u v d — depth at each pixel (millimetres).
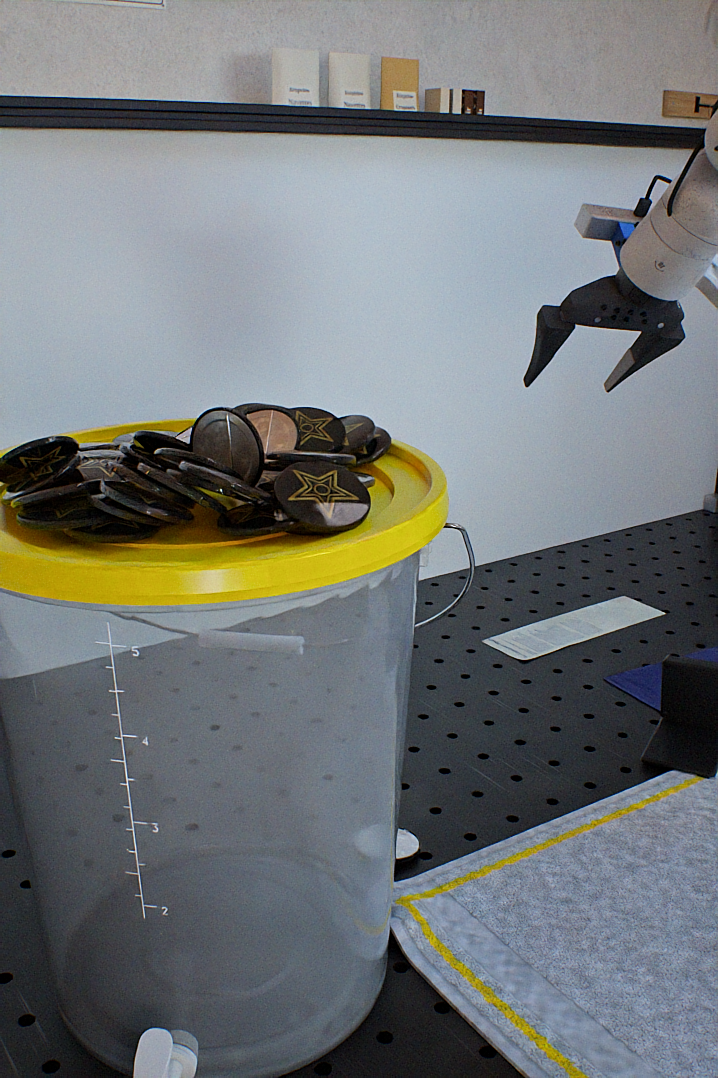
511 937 831
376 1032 741
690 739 1098
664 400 1770
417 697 1222
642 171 1597
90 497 605
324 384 1380
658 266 933
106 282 1179
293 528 599
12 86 1700
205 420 669
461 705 1212
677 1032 735
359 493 622
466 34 2169
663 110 2543
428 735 1140
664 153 1613
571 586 1551
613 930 838
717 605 1487
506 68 2250
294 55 1842
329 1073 716
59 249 1139
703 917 853
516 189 1470
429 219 1401
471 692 1234
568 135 1457
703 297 1756
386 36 2065
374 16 2038
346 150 1303
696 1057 713
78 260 1154
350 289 1362
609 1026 741
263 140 1237
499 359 1538
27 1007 758
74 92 1759
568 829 970
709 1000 764
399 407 1459
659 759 1076
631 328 1030
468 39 2175
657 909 863
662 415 1778
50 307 1151
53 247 1134
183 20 1829
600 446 1712
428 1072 707
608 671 1289
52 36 1713
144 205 1178
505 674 1279
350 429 749
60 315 1160
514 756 1100
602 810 999
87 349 1188
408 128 1309
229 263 1257
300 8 1946
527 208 1490
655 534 1777
